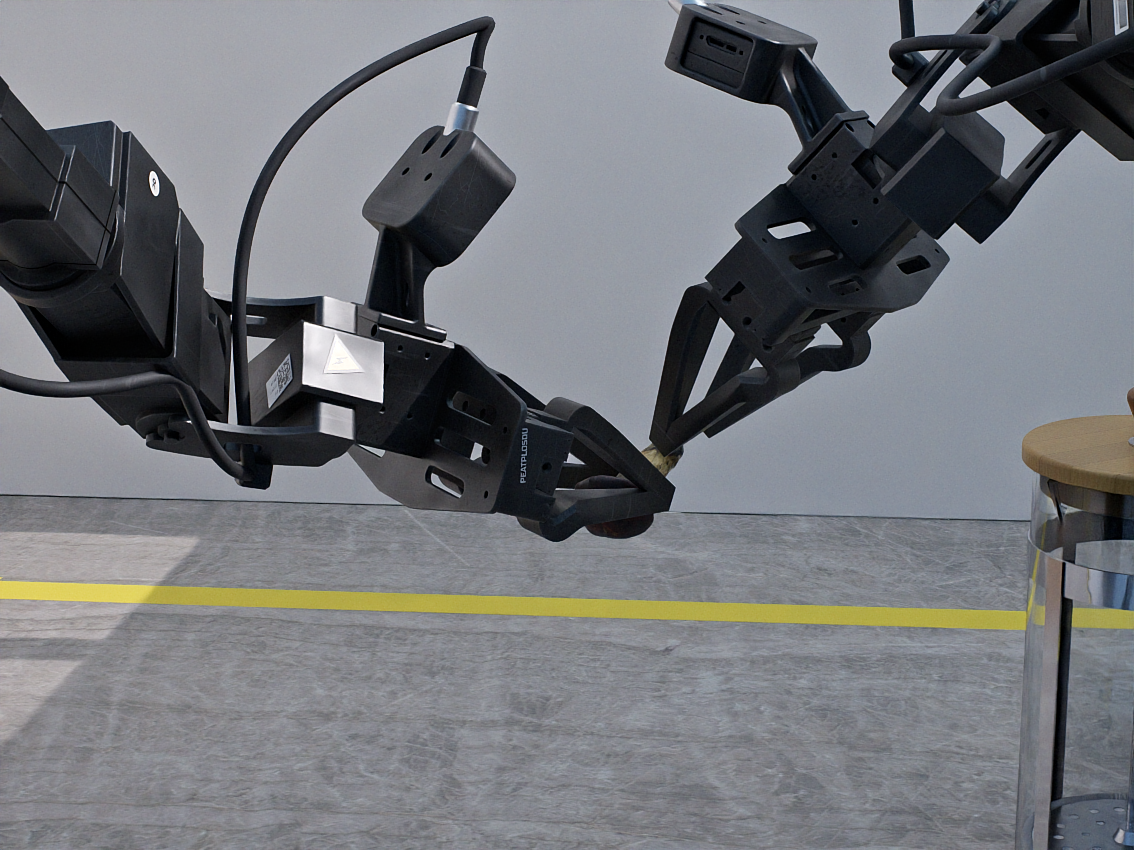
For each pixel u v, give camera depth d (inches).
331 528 58.32
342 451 30.91
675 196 57.40
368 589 53.17
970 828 39.29
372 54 57.44
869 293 31.84
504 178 31.66
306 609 51.72
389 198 32.04
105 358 28.35
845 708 45.16
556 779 41.66
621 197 57.58
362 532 57.94
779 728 44.11
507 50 56.99
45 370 60.73
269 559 55.64
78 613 51.54
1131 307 56.67
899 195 30.84
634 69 56.71
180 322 28.54
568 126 57.29
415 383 32.01
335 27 57.38
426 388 32.12
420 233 31.25
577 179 57.61
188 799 40.85
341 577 54.13
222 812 40.26
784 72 32.39
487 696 46.02
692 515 59.26
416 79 57.46
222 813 40.22
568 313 58.53
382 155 58.08
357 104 57.82
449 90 57.43
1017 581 53.35
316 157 58.31
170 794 41.08
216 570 54.76
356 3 57.16
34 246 26.08
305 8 57.35
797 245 31.31
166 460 60.95
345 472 60.40
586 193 57.67
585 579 53.82
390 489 33.04
